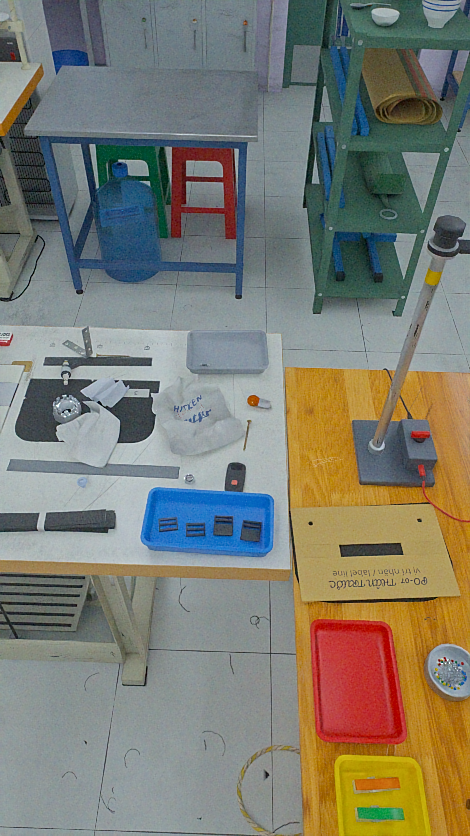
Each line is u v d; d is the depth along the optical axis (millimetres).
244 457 1046
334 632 838
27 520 937
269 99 3968
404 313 2506
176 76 2318
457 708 780
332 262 2536
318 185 2973
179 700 1484
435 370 2281
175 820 1320
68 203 2903
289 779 1376
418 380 1180
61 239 2827
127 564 907
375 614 862
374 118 2060
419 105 2061
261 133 3624
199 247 2803
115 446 1057
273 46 3846
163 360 1205
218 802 1343
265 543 927
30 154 2642
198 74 2335
